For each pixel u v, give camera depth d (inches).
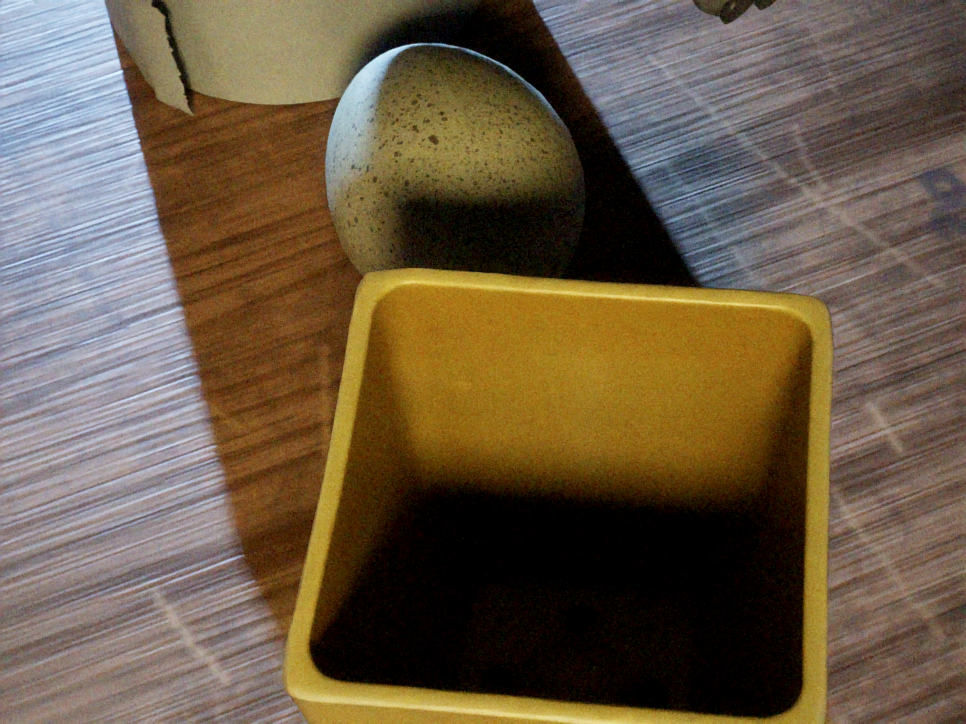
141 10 18.34
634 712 11.41
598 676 15.11
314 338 17.54
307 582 12.01
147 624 15.83
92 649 15.71
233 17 18.29
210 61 18.92
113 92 19.53
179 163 18.90
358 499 12.98
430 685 14.80
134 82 19.60
